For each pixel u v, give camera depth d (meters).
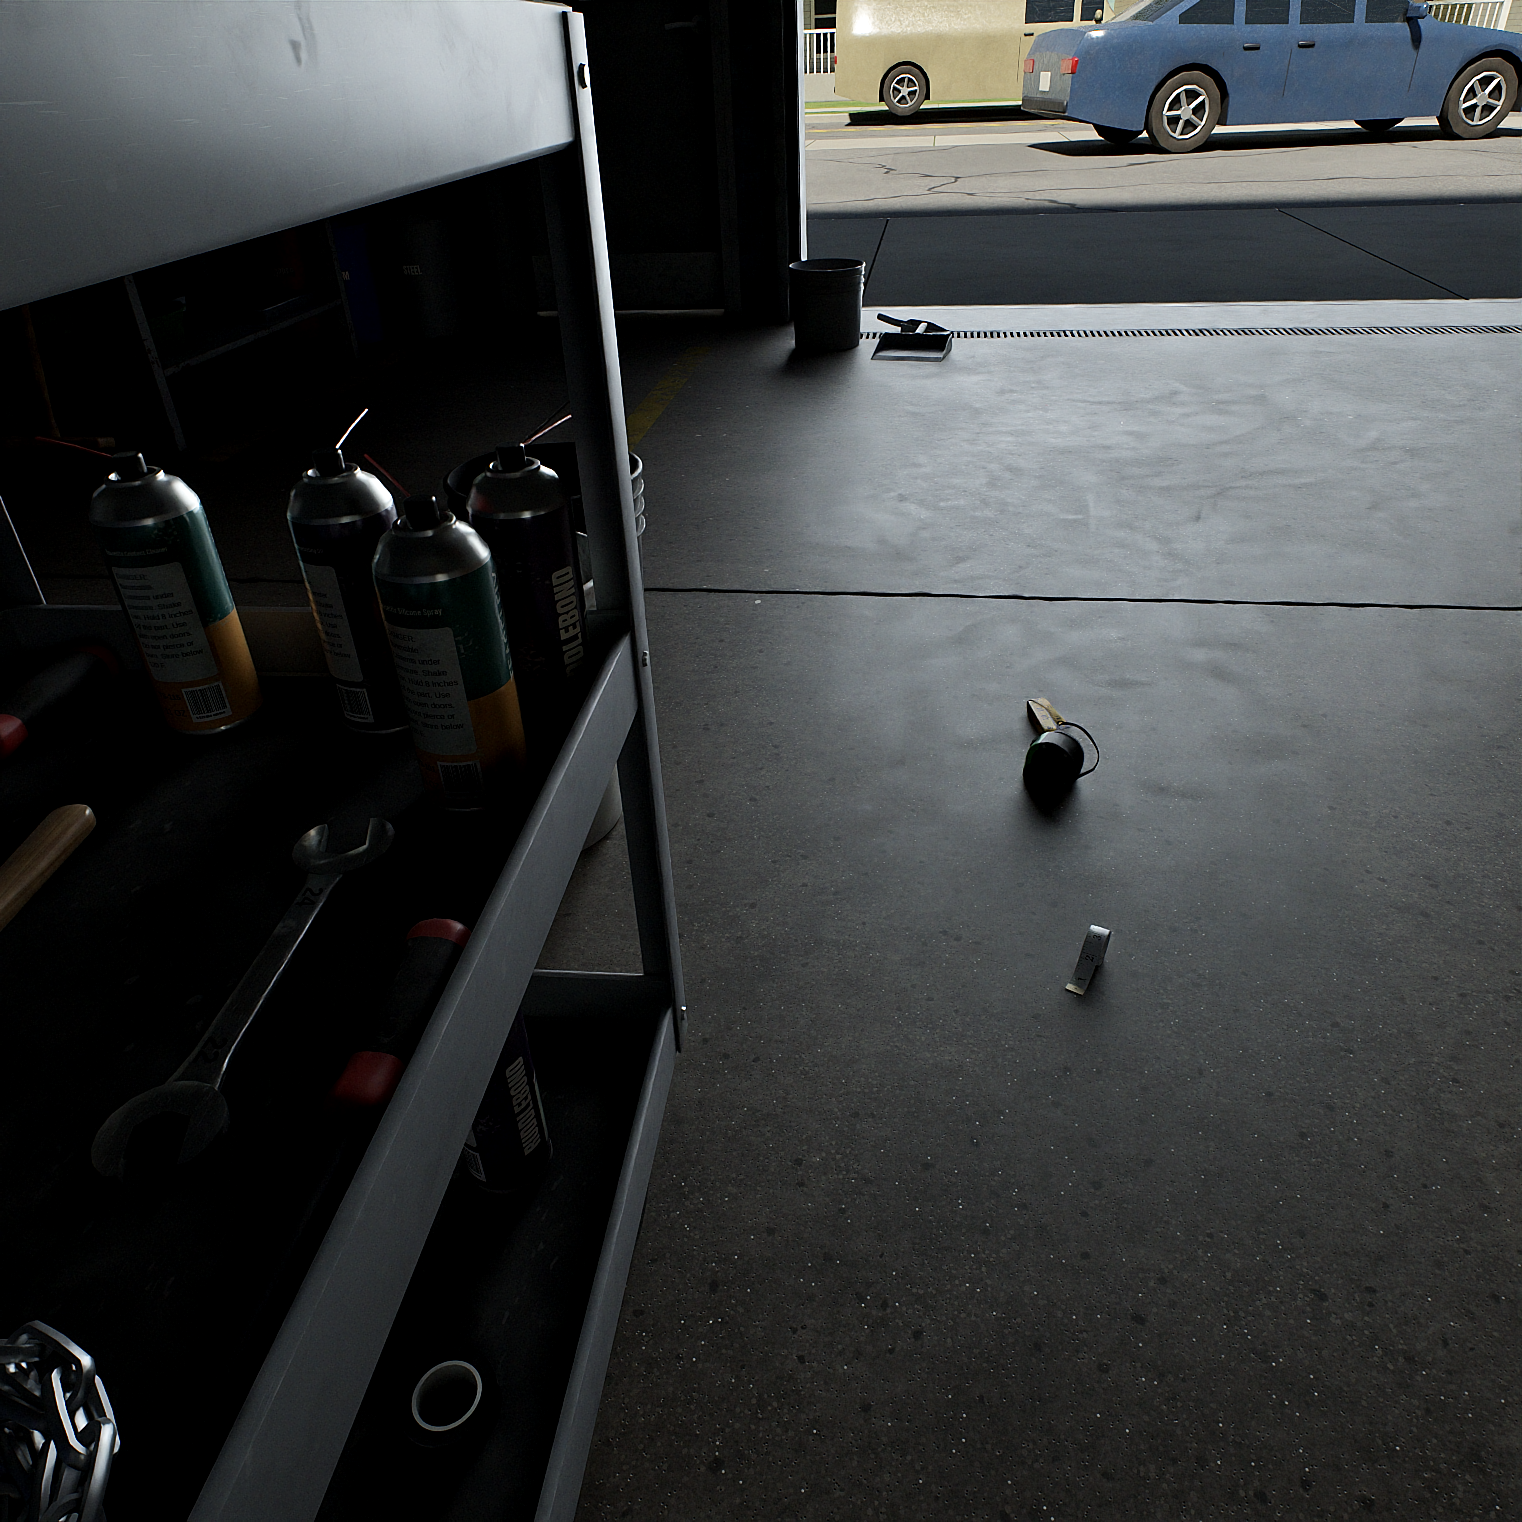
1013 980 1.243
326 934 0.562
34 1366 0.377
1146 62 9.818
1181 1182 1.015
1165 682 1.809
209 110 0.273
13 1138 0.460
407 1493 0.658
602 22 4.121
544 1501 0.606
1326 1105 1.082
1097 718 1.720
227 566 2.396
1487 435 2.842
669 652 1.967
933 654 1.923
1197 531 2.360
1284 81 9.975
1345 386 3.287
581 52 0.580
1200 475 2.662
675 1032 0.946
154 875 0.609
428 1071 0.422
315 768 0.698
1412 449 2.769
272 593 2.260
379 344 4.318
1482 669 1.806
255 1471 0.309
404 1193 0.403
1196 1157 1.037
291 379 3.869
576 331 0.668
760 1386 0.873
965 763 1.625
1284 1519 0.781
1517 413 2.994
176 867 0.615
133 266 0.250
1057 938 1.299
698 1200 1.018
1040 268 5.238
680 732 1.731
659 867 0.849
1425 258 5.081
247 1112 0.467
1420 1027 1.162
